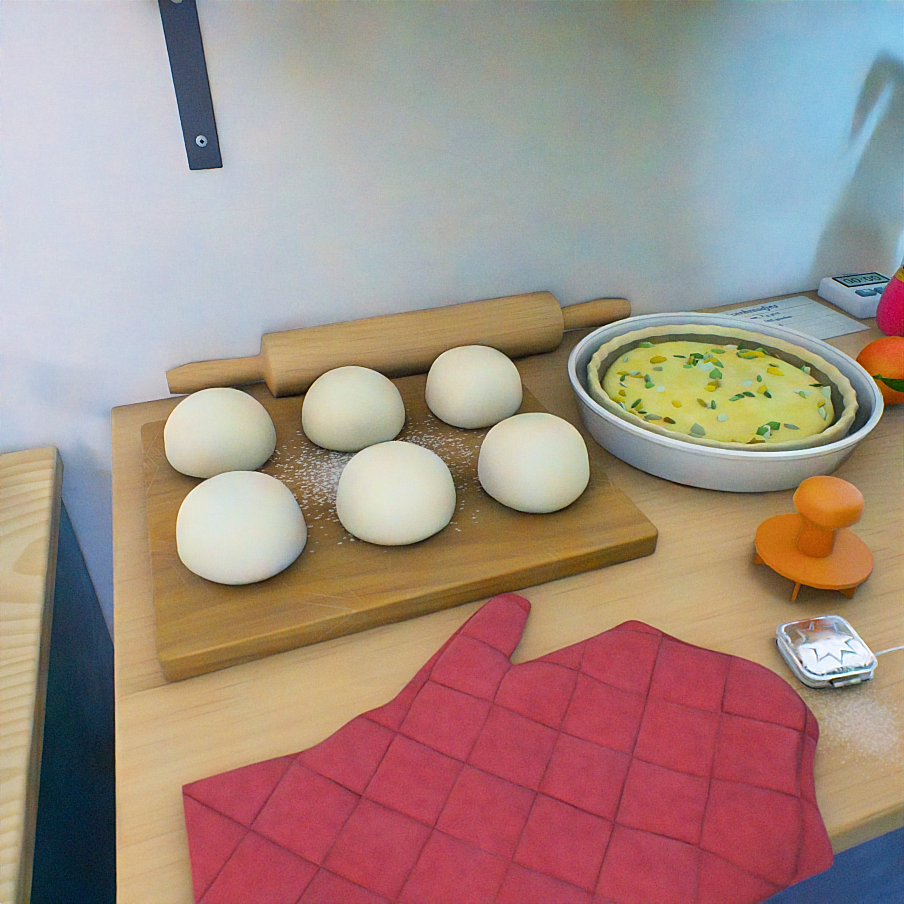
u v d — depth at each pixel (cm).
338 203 63.6
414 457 47.0
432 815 34.2
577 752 36.8
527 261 72.4
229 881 31.8
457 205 67.2
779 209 79.2
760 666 39.4
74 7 51.2
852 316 79.6
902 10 72.1
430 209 66.6
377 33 58.1
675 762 36.2
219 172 59.3
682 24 65.7
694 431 56.1
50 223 57.3
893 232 86.1
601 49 64.4
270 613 43.0
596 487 52.6
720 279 81.3
